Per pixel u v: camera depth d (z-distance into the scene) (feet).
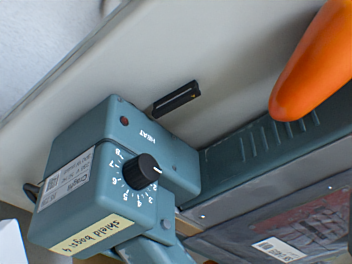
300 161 0.849
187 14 0.777
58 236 0.808
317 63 0.697
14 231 0.300
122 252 0.899
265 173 0.890
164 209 0.919
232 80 0.919
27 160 1.154
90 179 0.752
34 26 2.095
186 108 0.992
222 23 0.795
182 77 0.909
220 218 1.053
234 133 1.020
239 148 0.975
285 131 0.895
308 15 0.784
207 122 1.036
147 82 0.919
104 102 0.900
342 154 0.832
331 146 0.809
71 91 0.936
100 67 0.880
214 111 1.003
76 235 0.803
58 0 2.395
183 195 0.991
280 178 0.901
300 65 0.717
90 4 2.681
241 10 0.772
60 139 0.982
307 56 0.707
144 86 0.929
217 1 0.755
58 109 0.985
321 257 1.288
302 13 0.780
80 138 0.893
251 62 0.877
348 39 0.672
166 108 0.922
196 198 0.999
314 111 0.862
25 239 1.459
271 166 0.880
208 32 0.812
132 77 0.905
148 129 0.936
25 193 1.255
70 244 0.838
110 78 0.906
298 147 0.846
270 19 0.790
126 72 0.893
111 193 0.728
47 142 1.089
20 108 1.047
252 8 0.769
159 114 0.938
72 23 2.396
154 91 0.942
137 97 0.957
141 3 0.777
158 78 0.909
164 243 0.877
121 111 0.883
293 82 0.727
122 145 0.822
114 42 0.828
